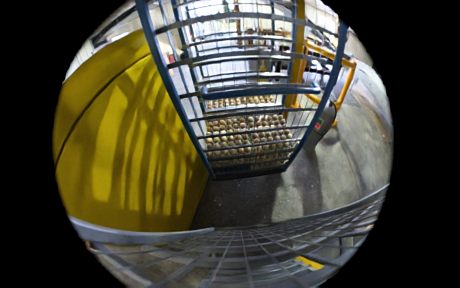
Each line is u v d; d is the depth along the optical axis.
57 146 0.102
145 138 0.465
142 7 0.125
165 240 0.240
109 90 0.259
